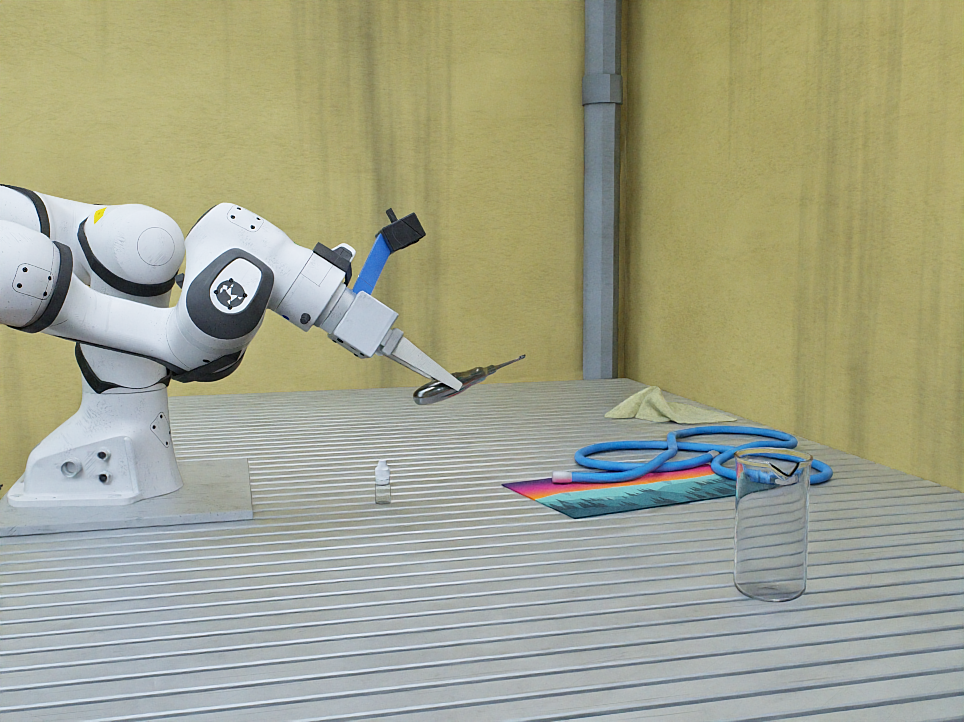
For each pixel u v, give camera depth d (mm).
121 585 1055
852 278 1796
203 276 1148
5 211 1234
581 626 935
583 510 1326
